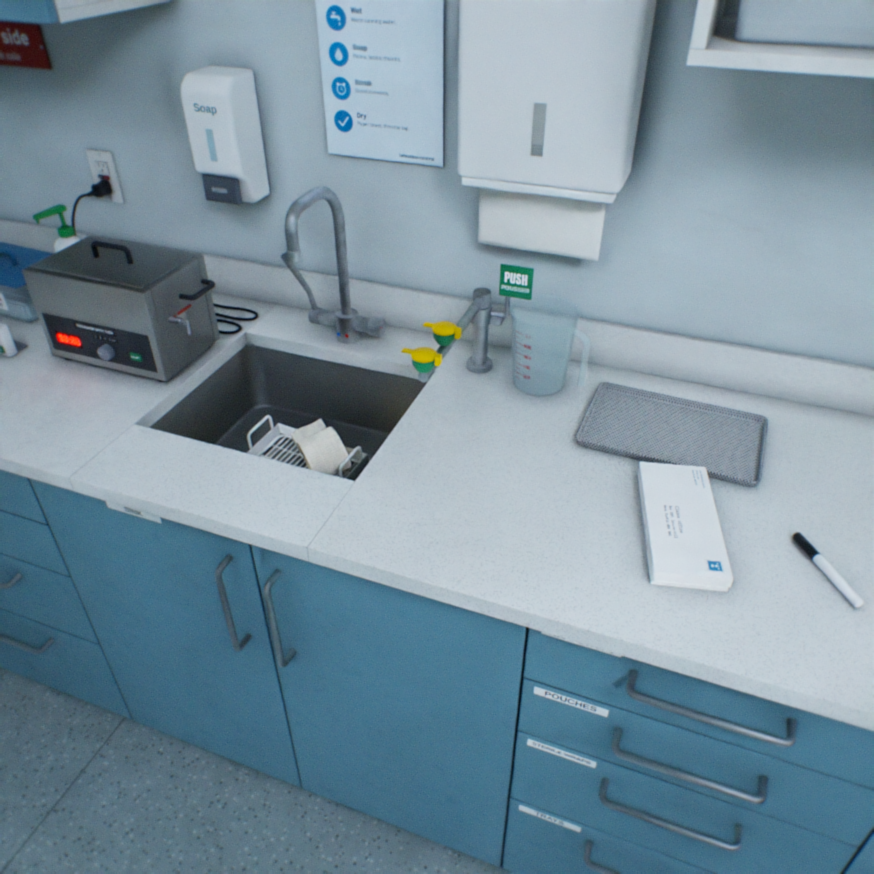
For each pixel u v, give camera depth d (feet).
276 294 5.540
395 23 4.161
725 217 4.127
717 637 3.135
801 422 4.364
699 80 3.801
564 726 3.729
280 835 5.365
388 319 5.295
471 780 4.363
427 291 5.100
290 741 4.940
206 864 5.209
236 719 5.050
